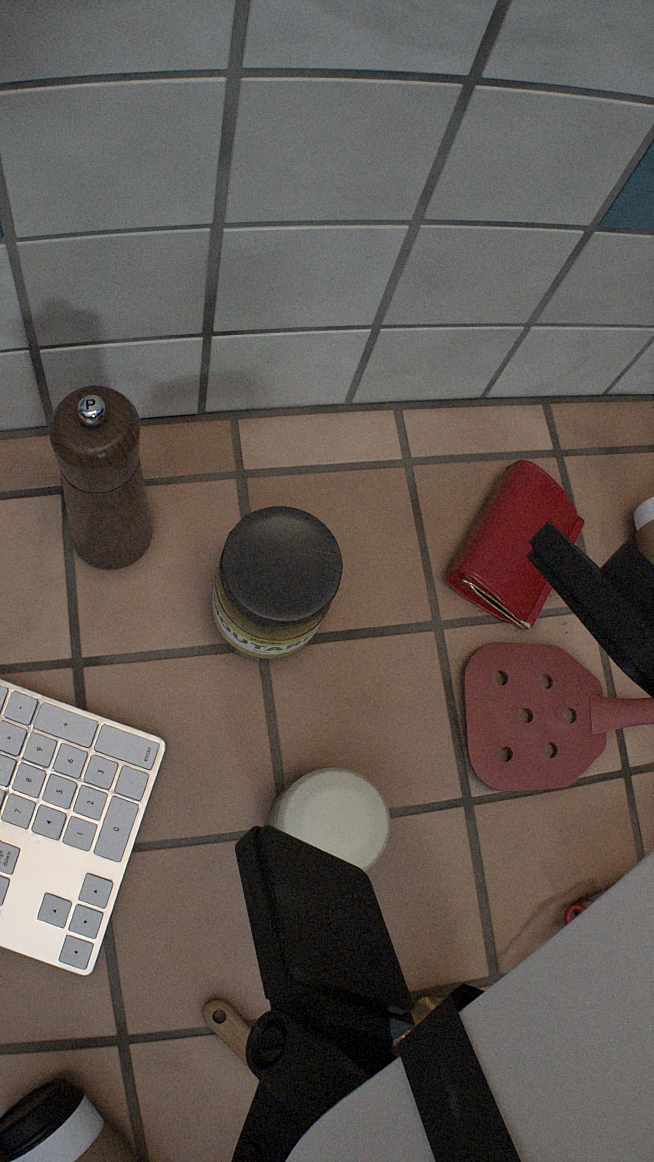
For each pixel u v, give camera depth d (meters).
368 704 0.559
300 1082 0.129
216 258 0.438
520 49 0.320
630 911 0.096
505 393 0.629
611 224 0.444
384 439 0.614
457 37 0.312
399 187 0.402
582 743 0.567
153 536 0.570
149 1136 0.462
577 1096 0.085
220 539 0.576
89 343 0.494
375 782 0.546
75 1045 0.474
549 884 0.542
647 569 0.140
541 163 0.393
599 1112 0.081
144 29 0.289
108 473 0.431
